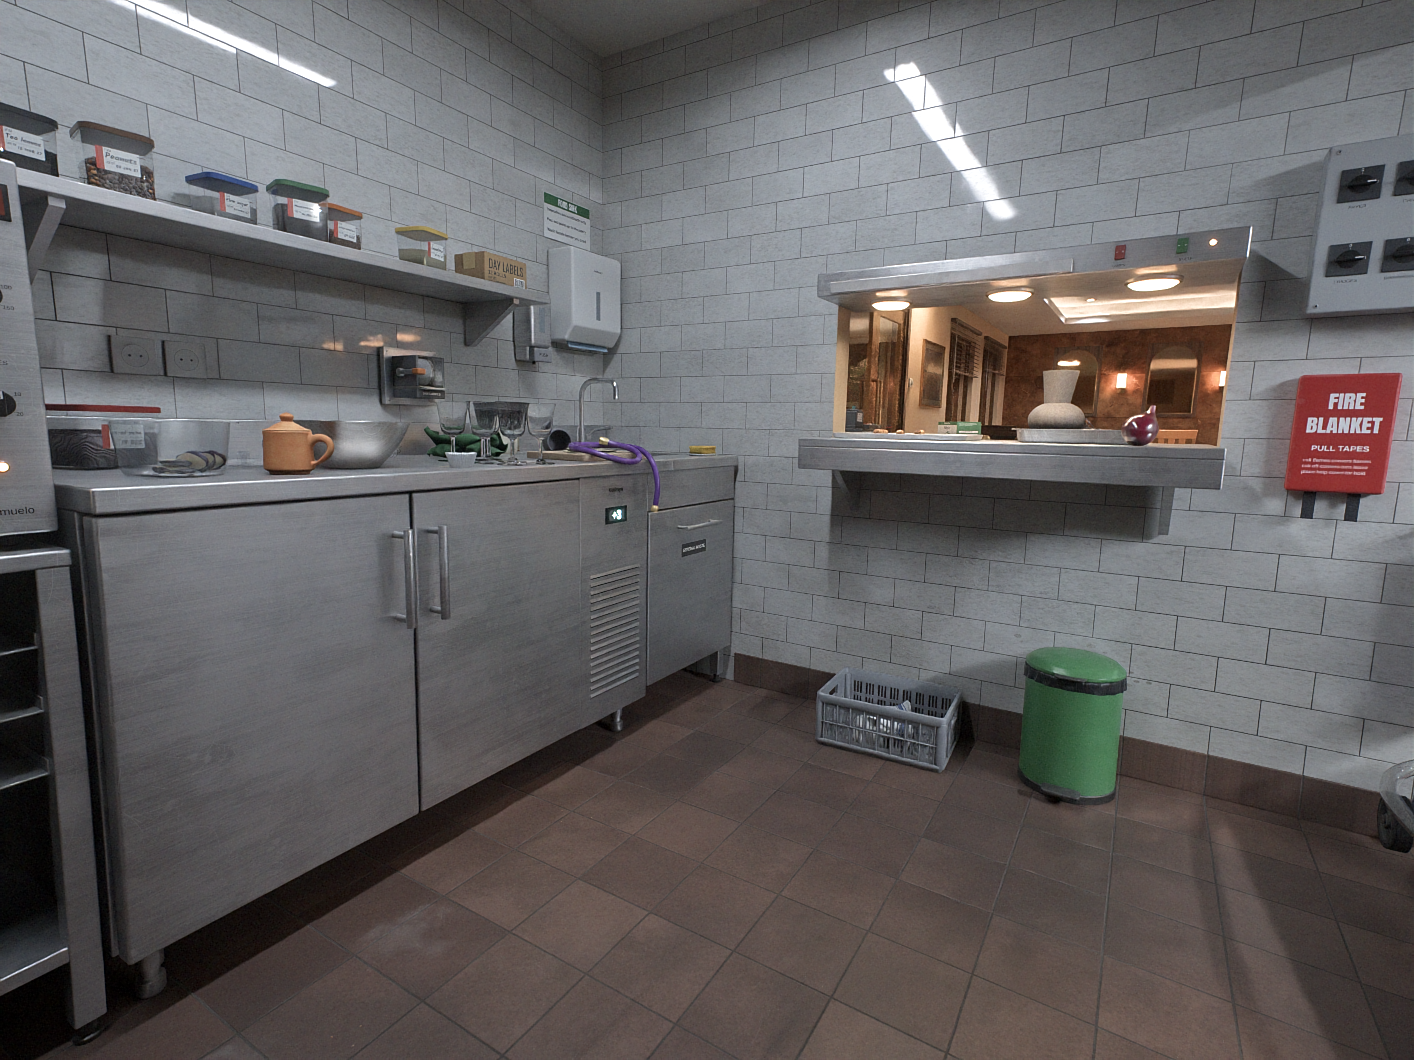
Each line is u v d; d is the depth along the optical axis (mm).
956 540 2340
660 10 2551
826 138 2433
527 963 1361
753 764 2158
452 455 1692
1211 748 2035
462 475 1635
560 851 1708
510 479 1758
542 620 1913
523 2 2526
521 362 2655
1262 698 1963
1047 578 2209
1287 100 1817
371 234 2123
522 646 1859
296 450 1386
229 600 1256
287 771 1369
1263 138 1847
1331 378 1791
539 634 1909
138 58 1637
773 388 2631
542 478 1850
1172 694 2070
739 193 2624
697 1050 1183
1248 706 1981
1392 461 1782
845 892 1581
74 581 1142
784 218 2541
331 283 2034
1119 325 9695
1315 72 1787
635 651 2292
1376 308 1707
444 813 1865
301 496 1331
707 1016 1249
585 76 2814
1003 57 2132
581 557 2030
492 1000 1276
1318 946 1470
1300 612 1902
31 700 1135
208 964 1358
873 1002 1287
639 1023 1232
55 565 1092
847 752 2251
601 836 1772
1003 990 1323
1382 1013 1312
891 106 2311
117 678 1132
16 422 1068
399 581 1534
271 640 1321
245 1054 1172
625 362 2977
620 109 2861
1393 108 1724
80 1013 1180
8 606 1312
